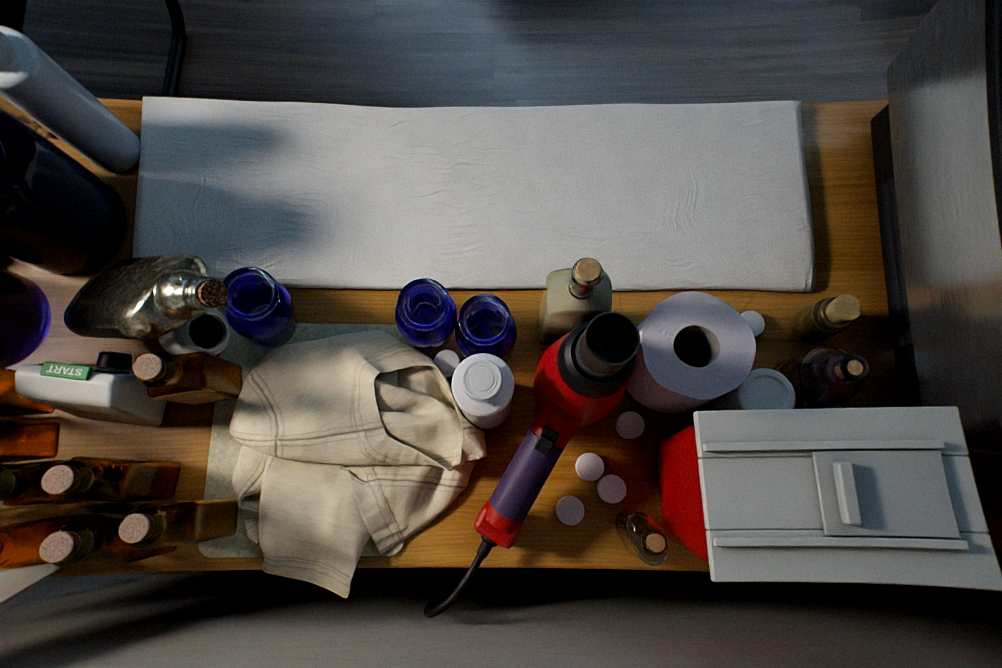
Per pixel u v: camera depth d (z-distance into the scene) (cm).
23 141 56.9
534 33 175.6
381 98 172.3
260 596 79.6
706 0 176.8
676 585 88.2
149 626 65.5
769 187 69.0
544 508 63.8
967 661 58.7
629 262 67.7
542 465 56.5
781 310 67.5
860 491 46.3
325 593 80.7
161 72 173.9
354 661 50.8
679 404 59.3
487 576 93.6
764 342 66.8
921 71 58.8
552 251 68.0
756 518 46.5
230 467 64.5
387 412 62.4
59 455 65.3
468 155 70.2
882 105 71.8
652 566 62.6
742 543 45.5
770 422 47.8
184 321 57.0
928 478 46.5
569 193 69.3
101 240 66.4
